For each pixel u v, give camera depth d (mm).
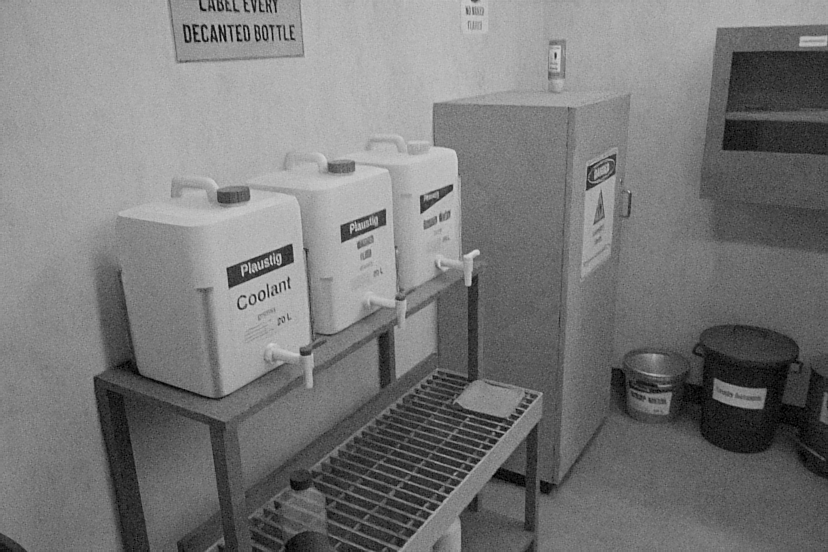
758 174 2558
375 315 1691
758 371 2712
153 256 1268
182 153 1530
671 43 2862
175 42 1471
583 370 2648
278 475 1651
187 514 1699
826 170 2443
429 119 2397
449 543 2050
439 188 1879
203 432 1705
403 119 2259
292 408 1987
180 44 1483
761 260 2919
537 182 2288
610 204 2633
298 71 1807
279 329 1406
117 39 1358
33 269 1282
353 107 2026
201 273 1227
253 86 1680
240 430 1816
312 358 1342
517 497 2621
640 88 2974
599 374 2856
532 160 2275
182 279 1243
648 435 3003
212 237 1221
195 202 1351
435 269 1927
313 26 1830
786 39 2395
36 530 1363
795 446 2895
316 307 1558
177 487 1659
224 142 1628
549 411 2513
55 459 1376
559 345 2419
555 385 2470
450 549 2058
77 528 1441
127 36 1376
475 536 2206
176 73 1486
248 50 1648
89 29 1307
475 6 2555
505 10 2771
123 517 1516
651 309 3224
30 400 1314
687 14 2801
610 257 2741
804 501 2556
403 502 1617
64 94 1284
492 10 2677
